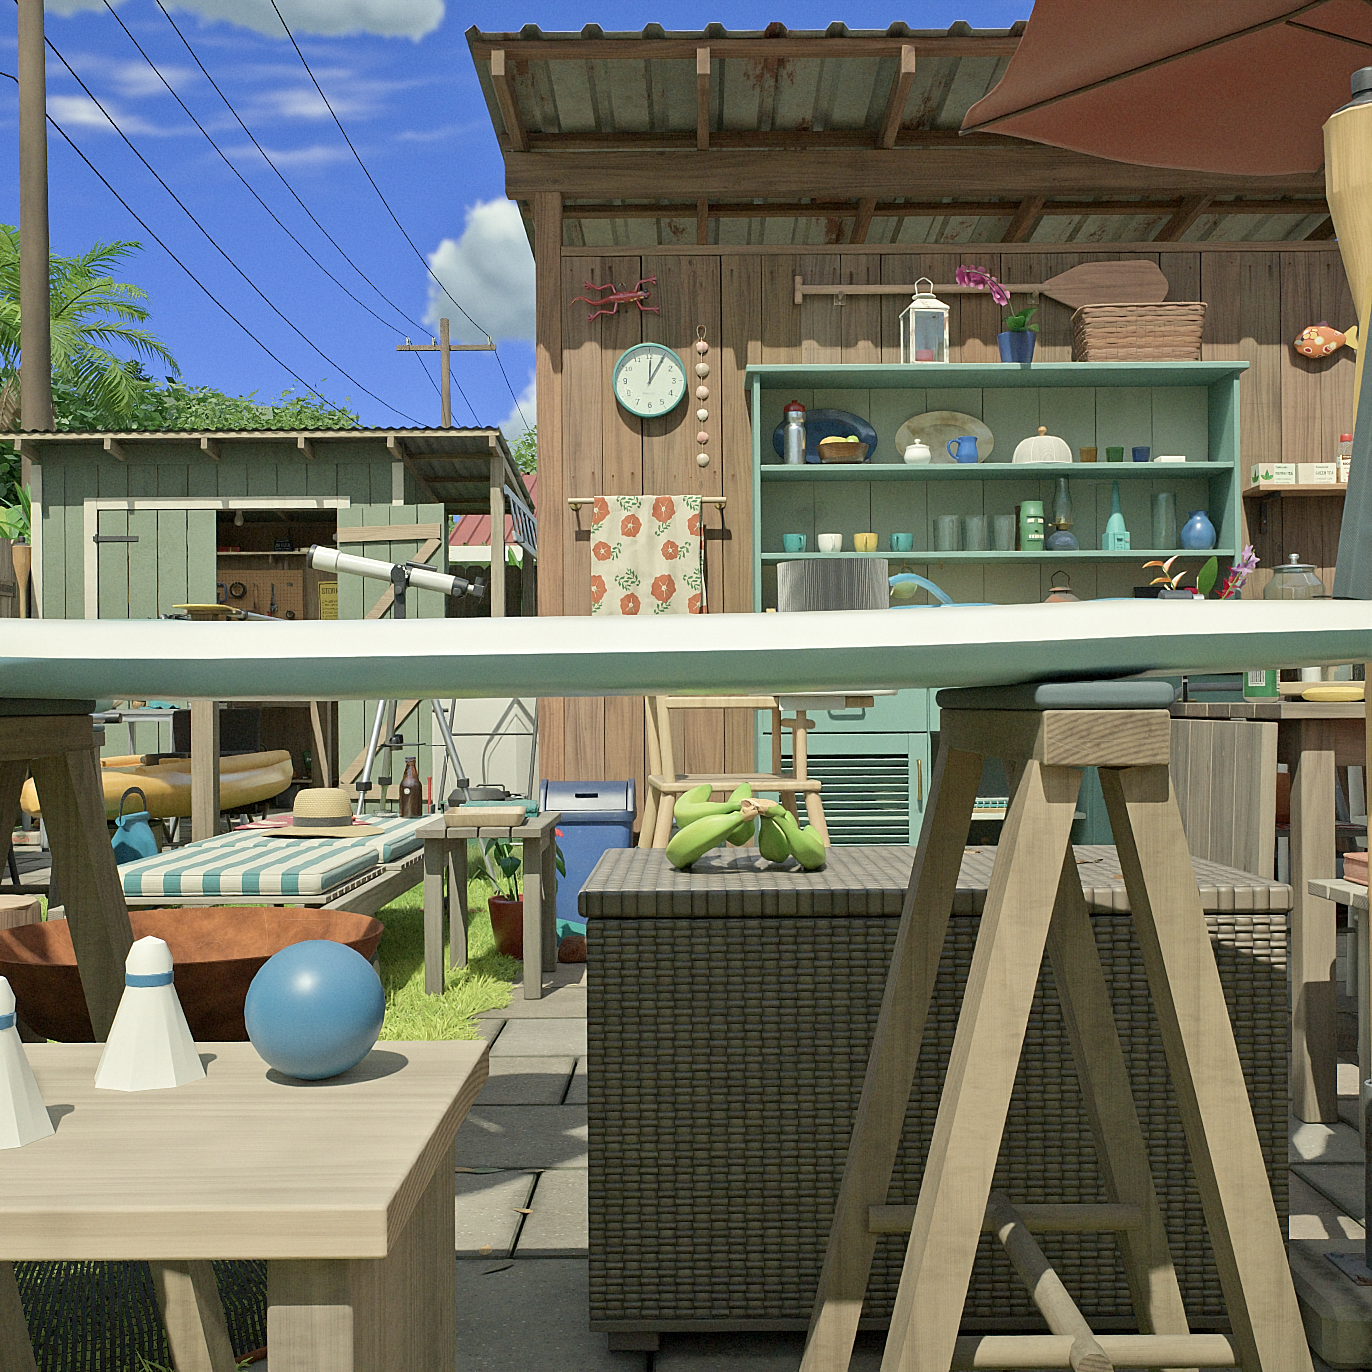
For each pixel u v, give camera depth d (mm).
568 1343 1815
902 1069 1500
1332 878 2729
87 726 1563
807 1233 1769
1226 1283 1163
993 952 1120
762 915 1773
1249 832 2738
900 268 5388
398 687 1109
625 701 5383
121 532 9872
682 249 5382
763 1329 1769
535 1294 1967
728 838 1952
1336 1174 2440
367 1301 741
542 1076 3118
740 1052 1770
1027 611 1110
